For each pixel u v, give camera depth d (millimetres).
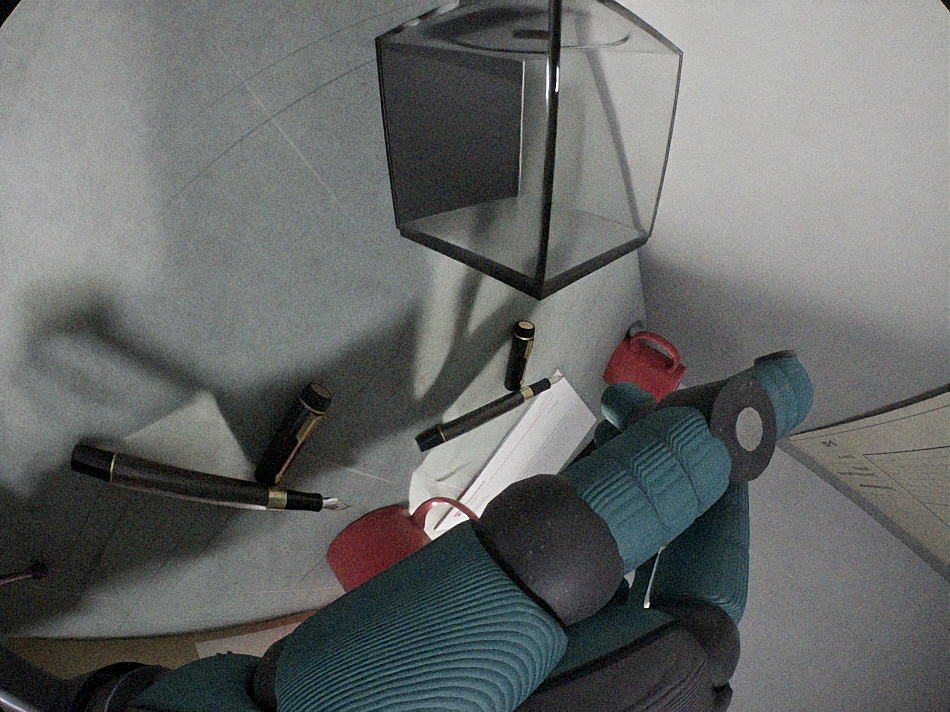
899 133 50
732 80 103
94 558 75
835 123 77
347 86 80
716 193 190
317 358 131
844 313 171
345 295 126
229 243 84
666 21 96
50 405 52
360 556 193
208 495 98
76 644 61
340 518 199
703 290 325
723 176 171
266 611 189
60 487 59
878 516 362
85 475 68
